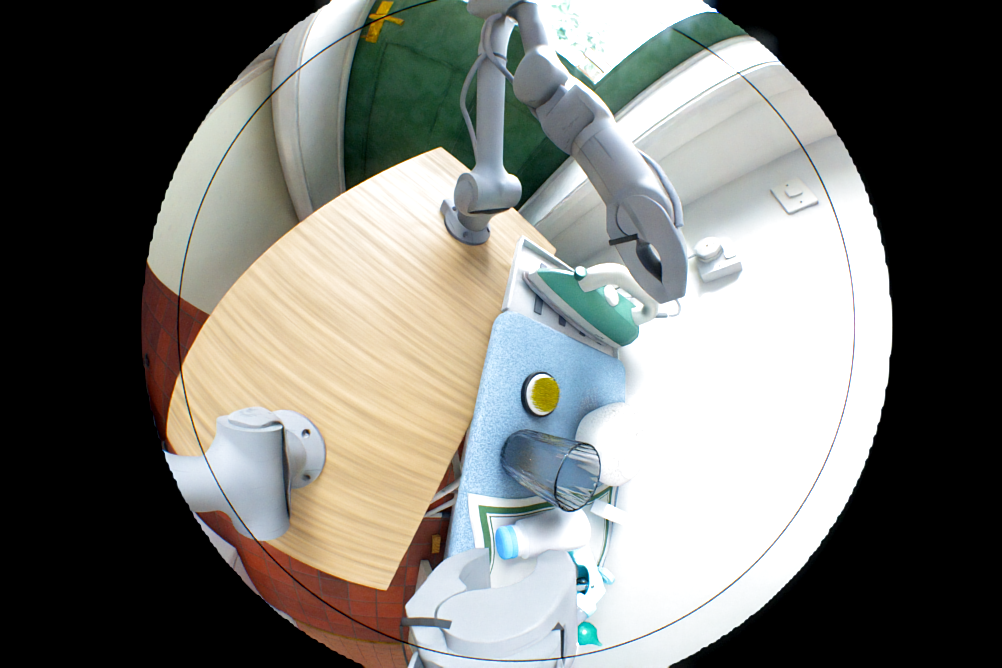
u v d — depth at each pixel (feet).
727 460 0.733
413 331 0.999
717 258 1.047
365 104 1.380
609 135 0.523
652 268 0.670
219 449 0.185
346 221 0.895
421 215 1.171
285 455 0.421
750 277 0.909
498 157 0.934
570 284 1.056
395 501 0.725
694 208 1.360
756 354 0.795
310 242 0.769
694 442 0.930
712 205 1.215
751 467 0.610
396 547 0.638
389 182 1.084
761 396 0.707
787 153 0.584
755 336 0.823
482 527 0.600
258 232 1.478
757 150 0.744
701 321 1.144
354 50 0.745
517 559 0.619
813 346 0.512
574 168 1.772
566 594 0.189
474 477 0.652
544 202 2.098
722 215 1.132
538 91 0.544
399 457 0.803
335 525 0.534
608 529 0.939
